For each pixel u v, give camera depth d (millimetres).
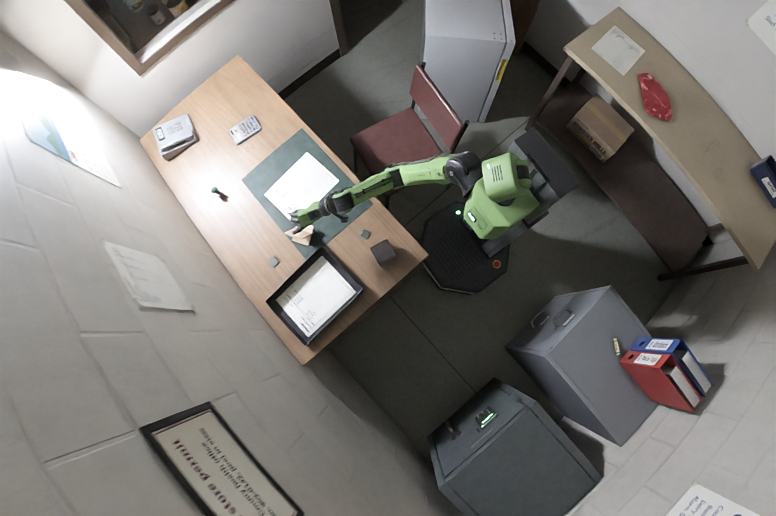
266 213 1689
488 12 1699
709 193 1477
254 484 675
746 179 1480
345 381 2064
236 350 1132
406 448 2004
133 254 941
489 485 1453
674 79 1571
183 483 509
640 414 1528
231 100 1787
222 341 1089
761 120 1370
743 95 1380
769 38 1067
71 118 1100
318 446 1099
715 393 1250
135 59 1465
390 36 2646
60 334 499
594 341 1591
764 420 921
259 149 1737
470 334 2313
